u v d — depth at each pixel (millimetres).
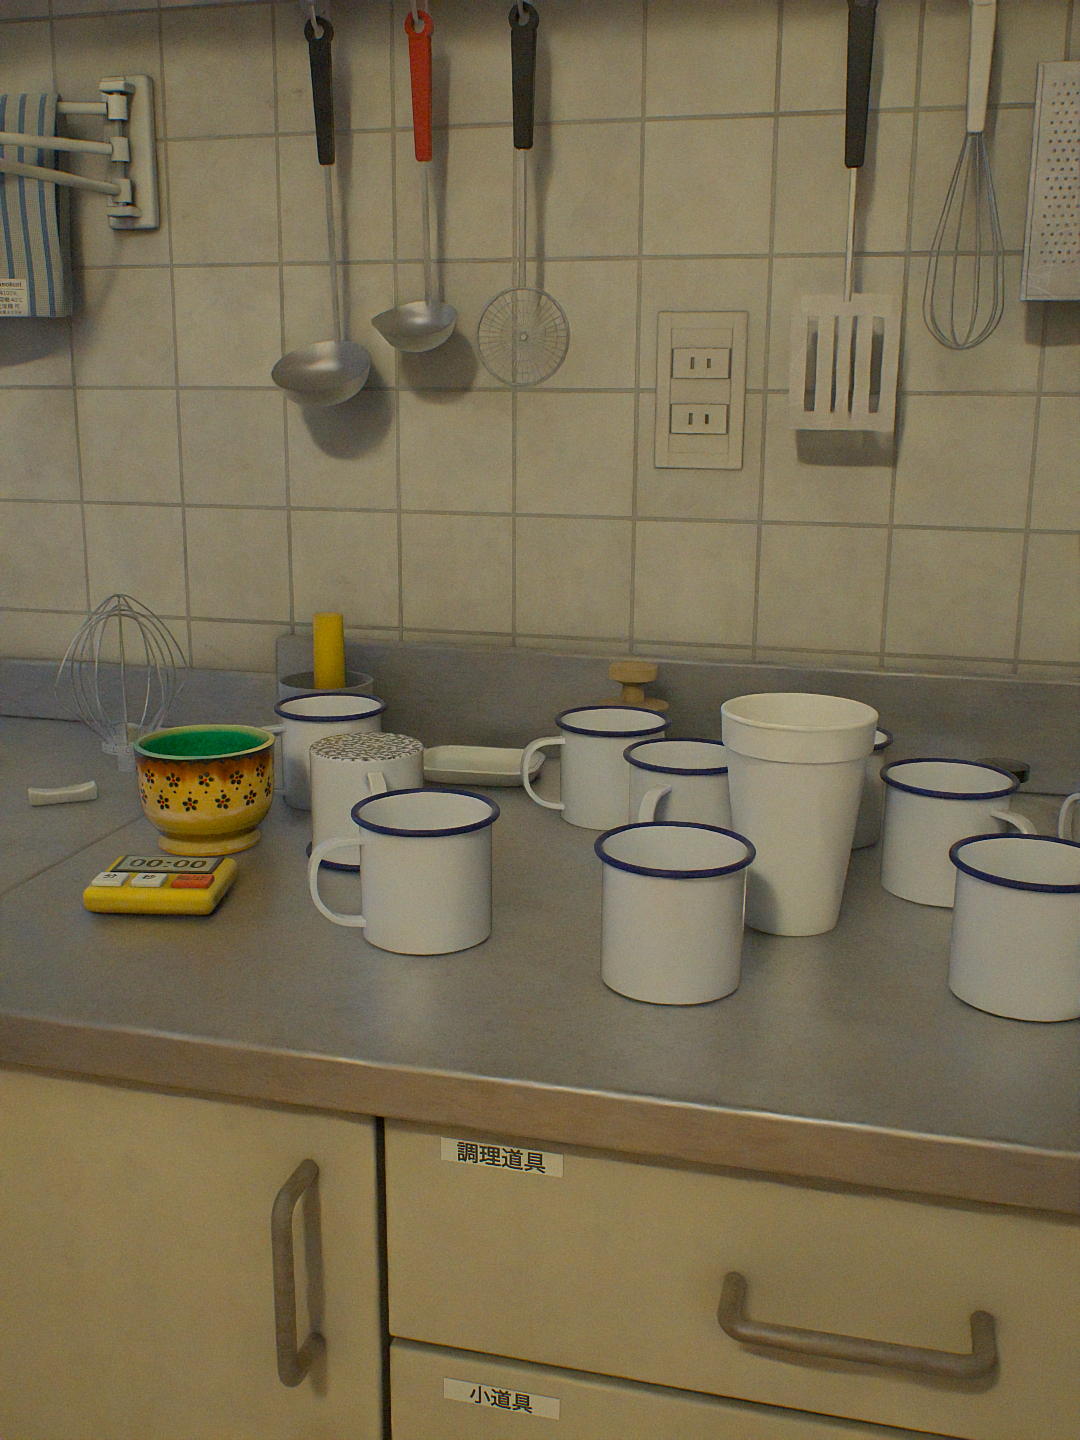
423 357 1205
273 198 1207
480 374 1196
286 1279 705
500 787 1151
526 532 1217
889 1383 677
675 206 1124
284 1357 715
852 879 940
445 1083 676
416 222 1181
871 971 791
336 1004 745
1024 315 1077
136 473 1300
